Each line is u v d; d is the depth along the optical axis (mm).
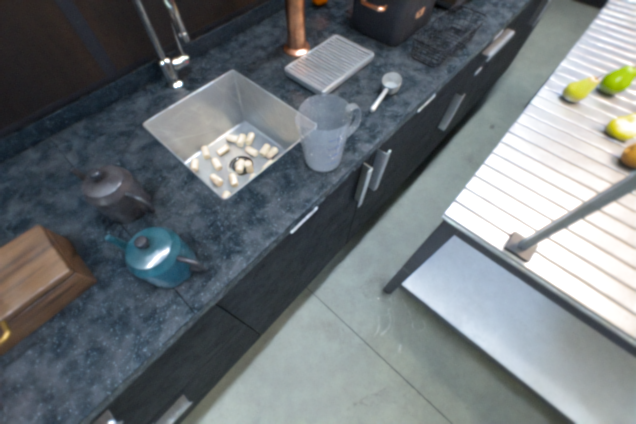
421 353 1307
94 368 500
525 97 2159
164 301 556
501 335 1126
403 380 1255
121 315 544
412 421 1182
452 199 1716
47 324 537
